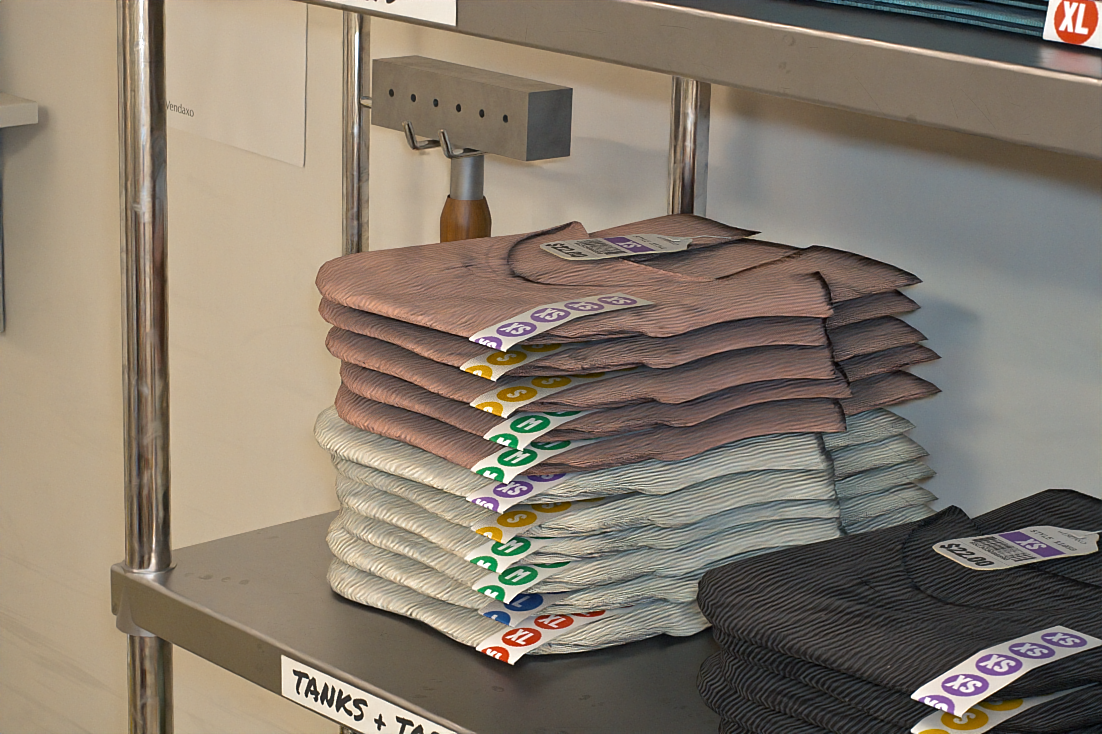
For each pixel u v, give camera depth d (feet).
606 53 3.958
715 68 3.804
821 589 4.362
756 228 5.931
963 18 3.720
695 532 4.844
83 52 7.732
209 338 7.499
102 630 8.139
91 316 7.915
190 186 7.452
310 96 7.003
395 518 4.876
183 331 7.585
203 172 7.398
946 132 5.506
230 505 7.550
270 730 7.579
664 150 6.099
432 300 4.835
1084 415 5.364
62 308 8.022
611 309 4.710
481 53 6.497
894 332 5.120
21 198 8.093
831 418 4.966
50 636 8.364
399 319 4.767
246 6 7.135
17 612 8.487
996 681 4.018
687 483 4.779
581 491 4.689
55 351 8.087
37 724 8.505
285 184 7.138
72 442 8.097
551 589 4.734
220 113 7.292
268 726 7.583
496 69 6.466
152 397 5.031
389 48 6.743
